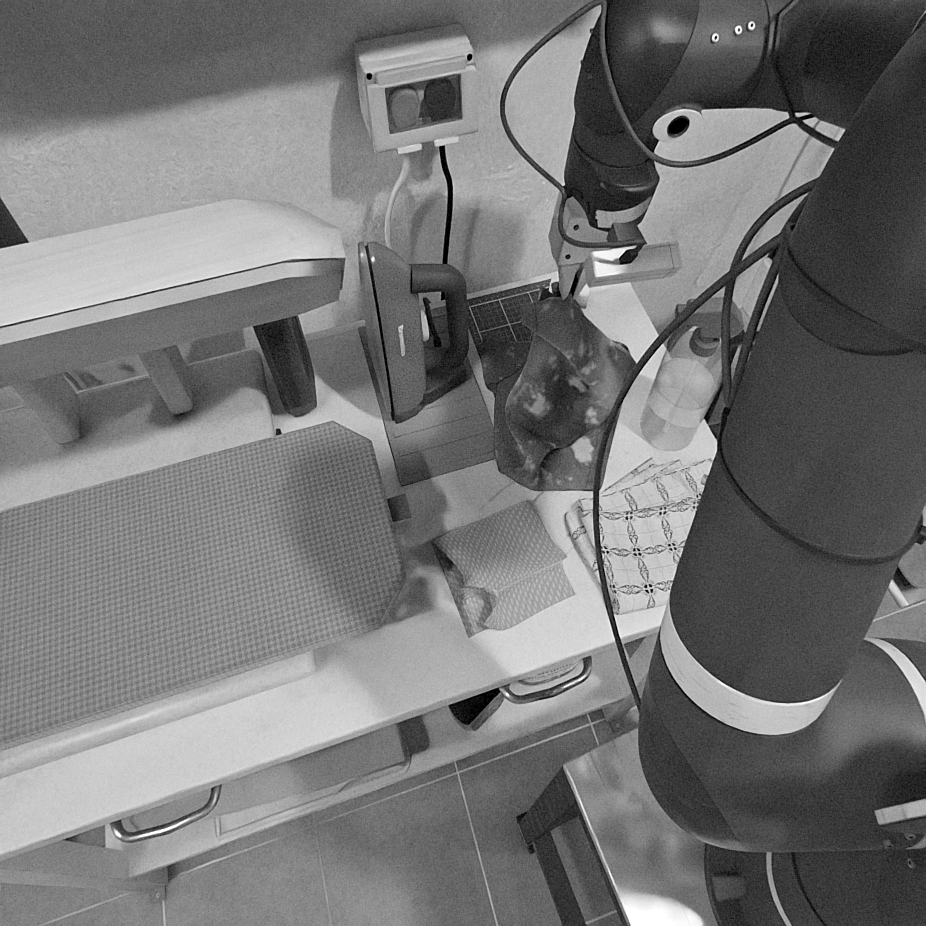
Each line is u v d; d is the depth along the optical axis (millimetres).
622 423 962
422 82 768
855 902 560
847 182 259
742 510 333
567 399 925
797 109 574
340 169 899
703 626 380
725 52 554
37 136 751
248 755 749
